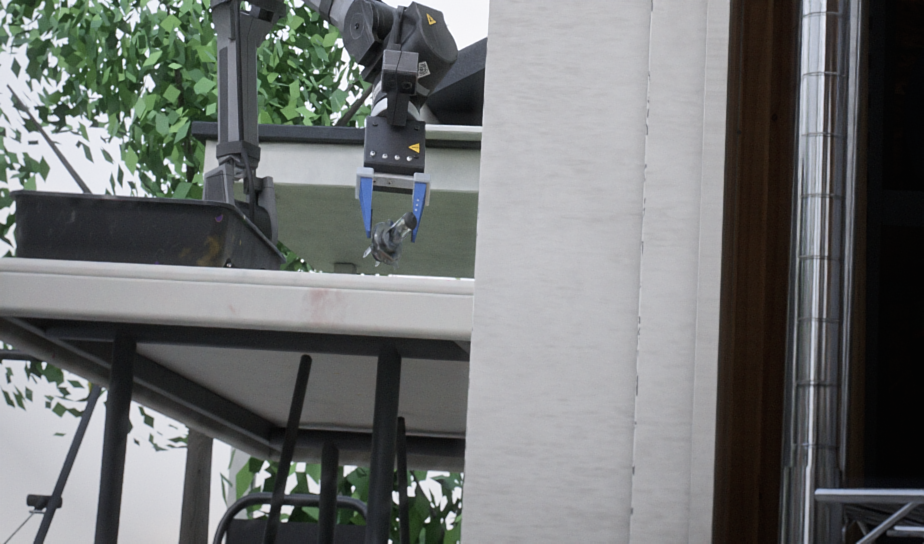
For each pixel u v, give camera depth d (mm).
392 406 2440
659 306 1924
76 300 2360
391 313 2296
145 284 2350
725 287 2001
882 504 1228
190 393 3014
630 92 1975
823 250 1226
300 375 2665
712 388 1889
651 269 1931
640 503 1896
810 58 1249
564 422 1932
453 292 2289
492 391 1949
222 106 3098
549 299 1954
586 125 1976
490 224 1976
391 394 2442
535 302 1956
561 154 1976
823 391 1213
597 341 1940
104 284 2358
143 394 2976
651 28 1969
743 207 2403
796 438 1215
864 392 2717
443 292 2291
